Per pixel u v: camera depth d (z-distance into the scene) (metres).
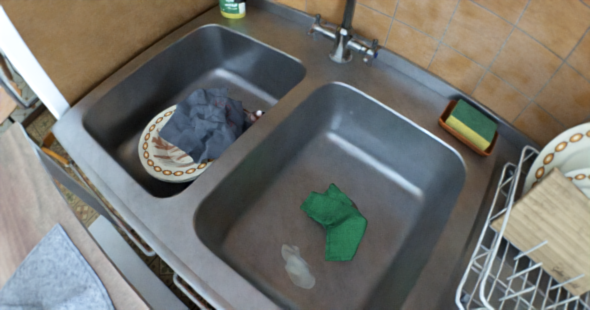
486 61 0.439
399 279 0.457
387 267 0.550
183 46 0.659
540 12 0.302
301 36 0.633
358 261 0.564
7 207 0.509
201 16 0.680
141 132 0.700
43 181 0.538
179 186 0.638
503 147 0.498
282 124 0.521
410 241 0.548
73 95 0.559
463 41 0.444
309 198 0.621
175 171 0.602
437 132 0.509
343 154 0.675
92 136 0.560
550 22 0.300
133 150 0.683
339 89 0.575
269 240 0.584
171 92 0.717
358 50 0.543
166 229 0.424
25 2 0.344
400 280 0.449
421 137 0.526
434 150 0.525
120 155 0.663
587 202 0.267
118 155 0.656
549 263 0.355
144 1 0.559
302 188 0.636
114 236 1.101
